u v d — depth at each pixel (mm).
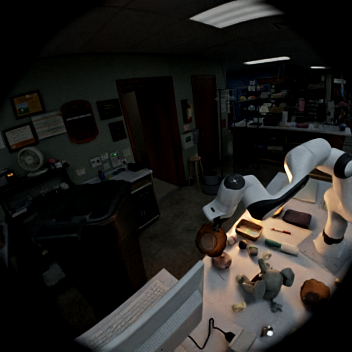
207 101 3536
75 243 1051
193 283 452
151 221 2659
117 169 2428
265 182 3329
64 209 1110
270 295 730
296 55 3402
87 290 1296
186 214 2780
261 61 4299
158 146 3591
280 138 3879
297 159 591
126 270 1242
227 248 1077
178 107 3008
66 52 1597
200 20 1435
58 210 1085
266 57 3674
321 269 817
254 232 1152
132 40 1716
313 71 7201
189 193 3352
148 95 3171
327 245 853
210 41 2152
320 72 6989
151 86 3019
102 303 1364
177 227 2535
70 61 1711
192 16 1317
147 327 357
